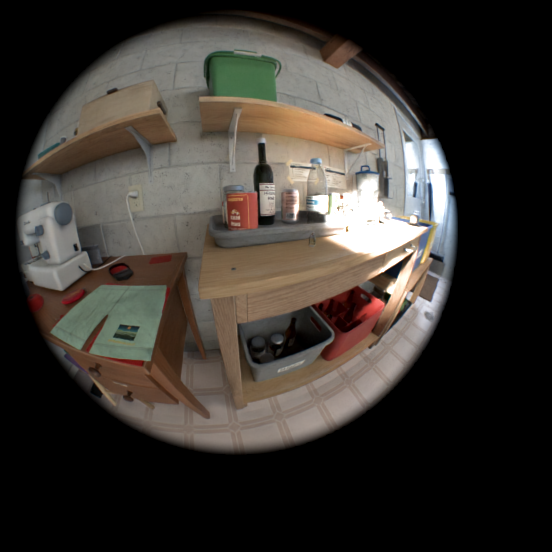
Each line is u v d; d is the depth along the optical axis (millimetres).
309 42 415
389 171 747
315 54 450
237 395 320
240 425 302
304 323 656
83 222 489
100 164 452
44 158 201
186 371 608
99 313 199
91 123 245
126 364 121
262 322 662
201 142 525
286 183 623
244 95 338
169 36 310
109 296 261
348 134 437
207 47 385
